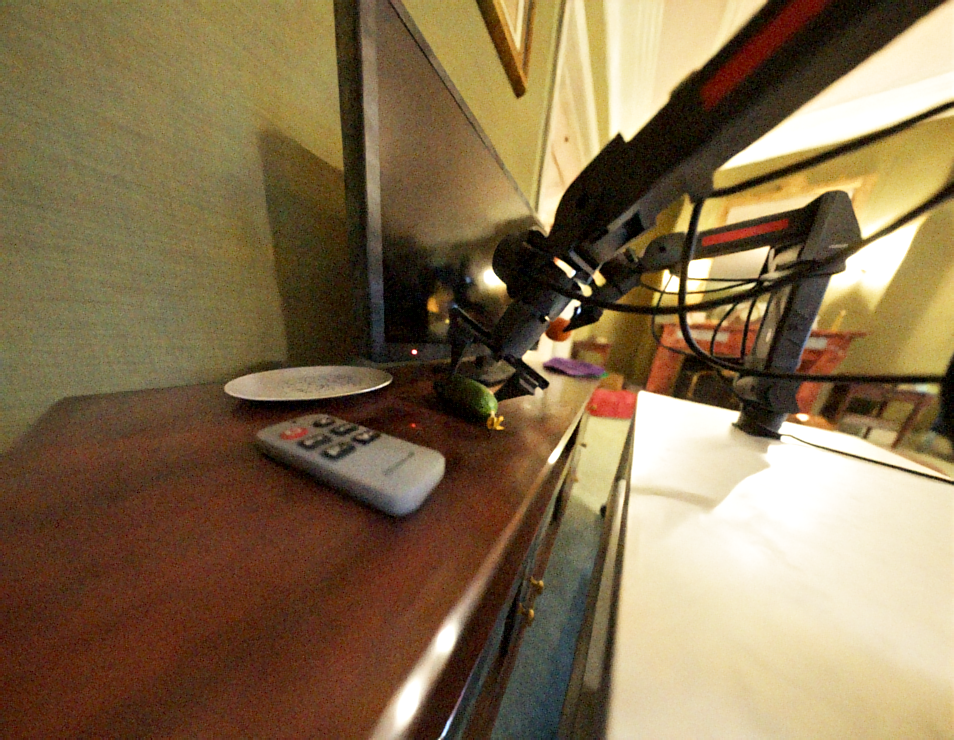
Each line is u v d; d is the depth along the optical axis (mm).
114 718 57
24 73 194
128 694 61
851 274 1941
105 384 256
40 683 61
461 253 392
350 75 223
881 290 1871
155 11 234
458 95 315
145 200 252
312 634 76
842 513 228
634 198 152
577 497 956
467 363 619
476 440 221
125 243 248
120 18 221
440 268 358
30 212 207
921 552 188
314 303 408
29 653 66
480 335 254
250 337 347
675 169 142
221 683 64
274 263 352
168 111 252
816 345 1971
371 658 72
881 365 2132
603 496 980
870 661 113
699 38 1433
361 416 248
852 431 2276
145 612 77
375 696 65
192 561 93
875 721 94
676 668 104
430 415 270
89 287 236
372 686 66
